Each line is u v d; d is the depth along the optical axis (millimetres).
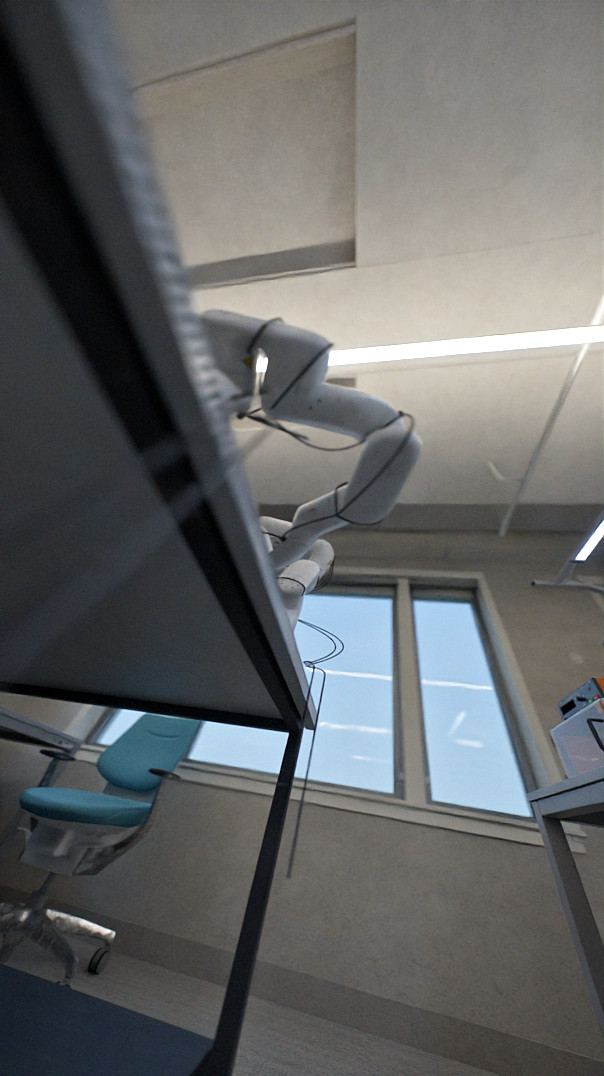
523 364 2346
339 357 1889
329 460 3172
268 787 1881
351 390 524
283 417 554
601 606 2774
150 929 1465
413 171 1774
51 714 2408
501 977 1277
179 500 335
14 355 281
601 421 2540
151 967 1351
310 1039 1086
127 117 177
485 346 1741
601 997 762
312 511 625
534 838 1597
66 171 187
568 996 1228
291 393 510
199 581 500
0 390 309
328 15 1479
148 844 1721
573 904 885
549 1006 1215
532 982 1261
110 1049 492
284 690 738
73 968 1001
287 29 1520
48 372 288
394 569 3447
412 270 2068
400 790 1945
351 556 3743
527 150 1665
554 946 1328
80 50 148
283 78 1739
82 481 381
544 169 1701
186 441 170
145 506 396
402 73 1559
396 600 3290
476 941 1356
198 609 567
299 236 2194
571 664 2366
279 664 633
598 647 2462
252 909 670
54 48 148
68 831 1273
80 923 1253
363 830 1689
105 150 169
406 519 4038
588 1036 1158
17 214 187
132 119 180
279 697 754
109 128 164
